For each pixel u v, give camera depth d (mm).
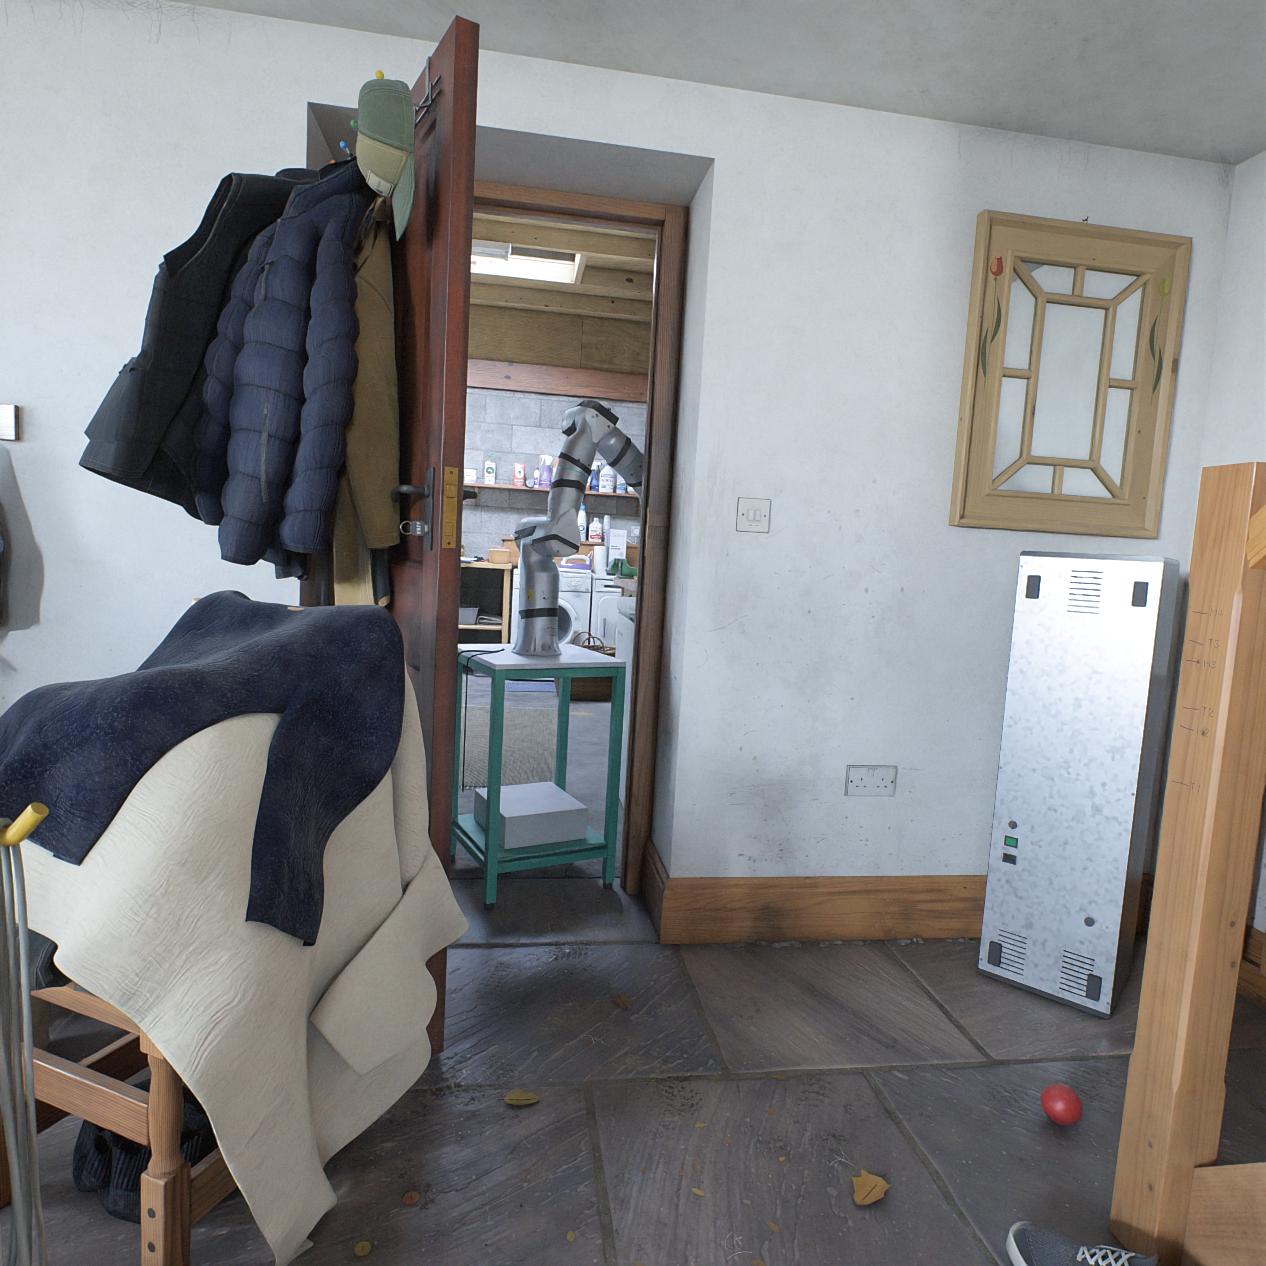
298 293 1544
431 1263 1198
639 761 2476
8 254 1811
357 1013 1257
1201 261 2269
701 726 2182
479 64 1923
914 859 2324
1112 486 2273
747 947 2221
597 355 6711
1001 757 2088
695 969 2091
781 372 2115
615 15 1769
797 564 2177
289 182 1684
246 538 1526
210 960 1011
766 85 1999
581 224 2351
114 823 1021
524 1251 1228
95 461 1509
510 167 2145
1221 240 2272
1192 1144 1231
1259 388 2155
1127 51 1792
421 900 1402
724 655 2171
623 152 2029
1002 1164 1466
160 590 1934
